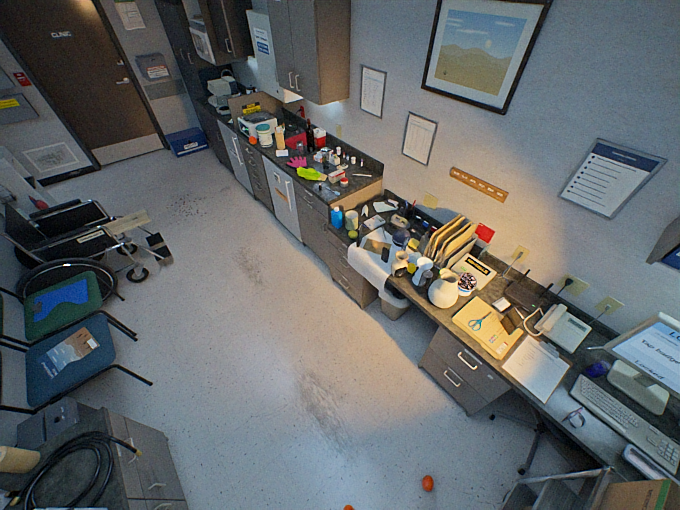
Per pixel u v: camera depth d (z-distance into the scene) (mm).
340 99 2180
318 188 2206
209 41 2900
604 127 1153
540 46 1189
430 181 1989
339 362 2167
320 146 2638
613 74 1064
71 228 2465
